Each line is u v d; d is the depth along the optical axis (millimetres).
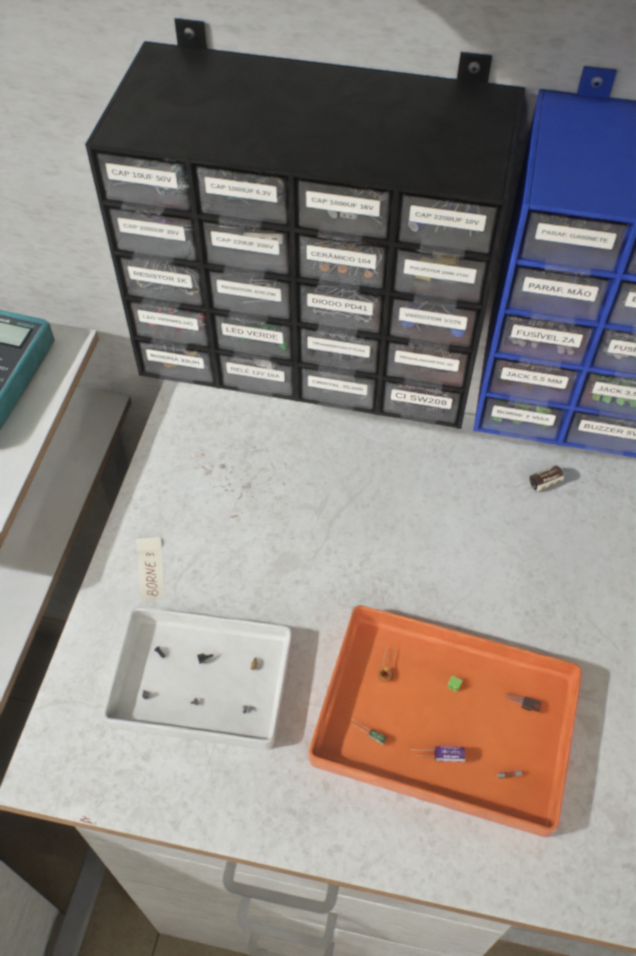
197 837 770
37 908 1302
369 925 1036
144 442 1001
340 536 934
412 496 962
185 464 985
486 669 851
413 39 695
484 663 854
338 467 983
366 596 896
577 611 887
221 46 733
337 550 925
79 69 776
